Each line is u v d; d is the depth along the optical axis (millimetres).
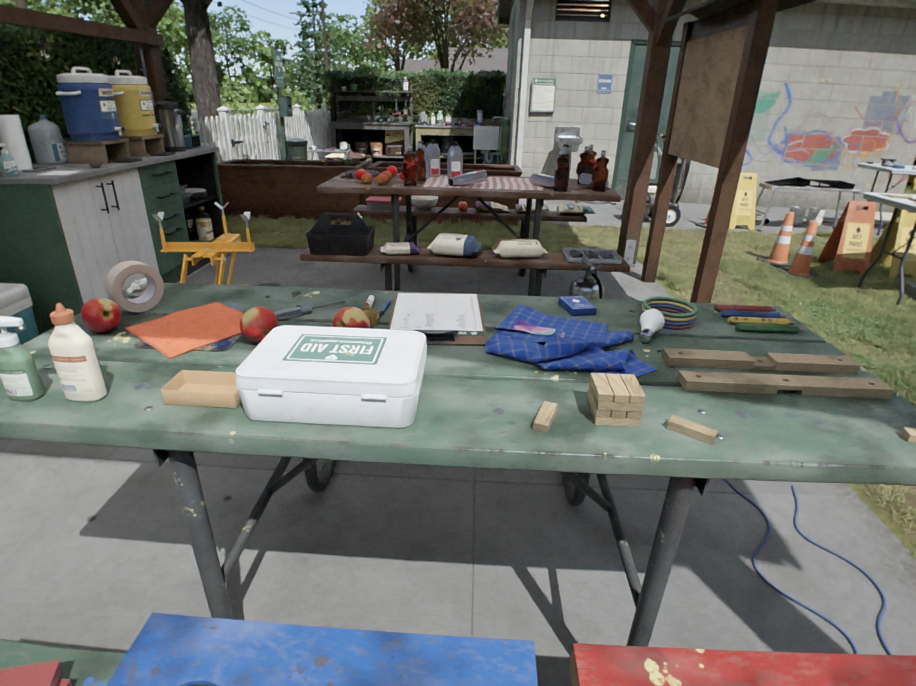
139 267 1268
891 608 1422
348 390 832
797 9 6372
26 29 3263
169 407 907
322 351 905
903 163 7038
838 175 7162
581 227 5773
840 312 3458
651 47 3742
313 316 1297
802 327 1298
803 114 6870
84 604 1392
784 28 6470
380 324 1275
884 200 3570
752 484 1907
